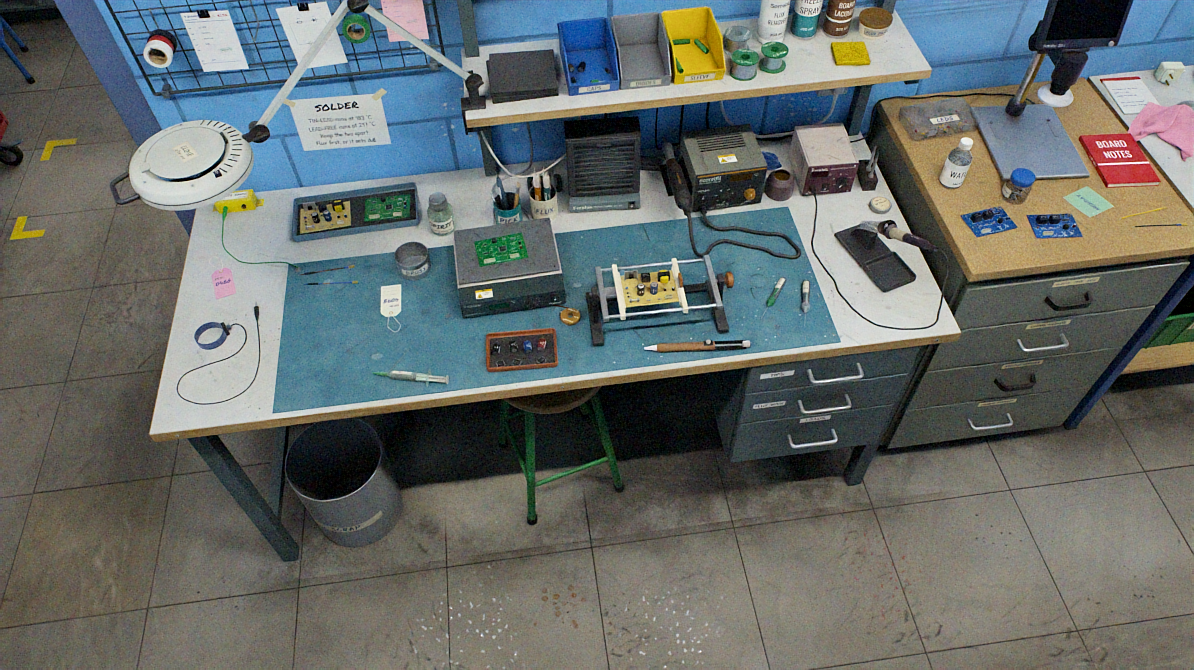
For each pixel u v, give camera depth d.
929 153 2.054
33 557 2.409
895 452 2.533
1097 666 2.151
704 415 2.629
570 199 2.059
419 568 2.357
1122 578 2.285
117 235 3.172
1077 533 2.365
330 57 1.868
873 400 2.012
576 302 1.905
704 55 1.863
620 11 1.905
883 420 2.096
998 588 2.278
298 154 2.097
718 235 2.017
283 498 2.498
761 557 2.348
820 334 1.832
